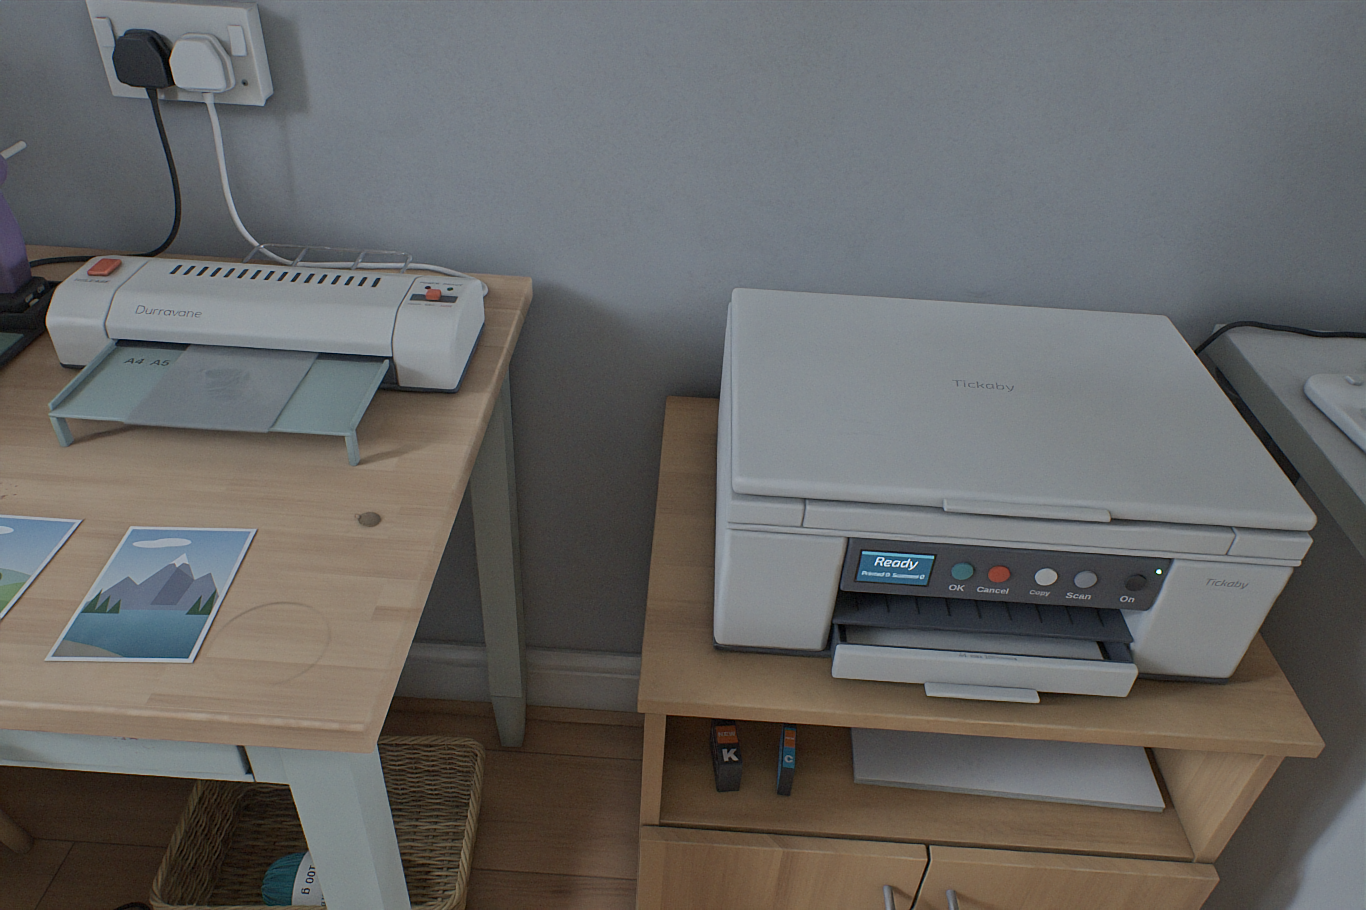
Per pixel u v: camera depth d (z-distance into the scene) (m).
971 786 0.955
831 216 1.037
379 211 1.056
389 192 1.043
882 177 1.010
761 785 0.954
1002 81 0.949
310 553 0.696
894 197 1.022
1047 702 0.801
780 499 0.726
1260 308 1.078
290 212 1.061
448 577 1.374
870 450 0.749
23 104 1.004
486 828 1.348
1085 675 0.776
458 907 1.156
